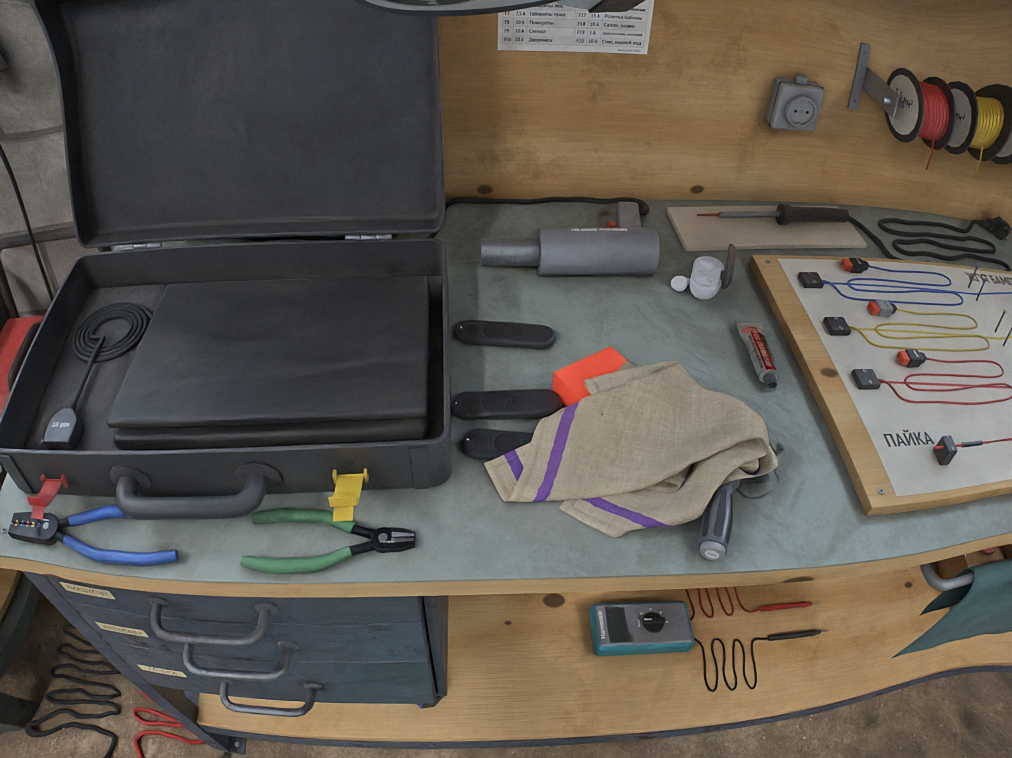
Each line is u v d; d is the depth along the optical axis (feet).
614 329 2.781
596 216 3.398
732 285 3.014
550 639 3.953
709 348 2.711
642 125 3.224
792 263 3.048
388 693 2.804
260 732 3.502
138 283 2.822
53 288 3.849
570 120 3.195
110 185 2.713
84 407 2.314
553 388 2.490
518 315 2.832
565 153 3.317
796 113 3.044
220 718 3.508
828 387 2.486
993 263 3.302
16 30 2.699
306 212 2.865
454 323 2.785
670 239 3.265
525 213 3.403
